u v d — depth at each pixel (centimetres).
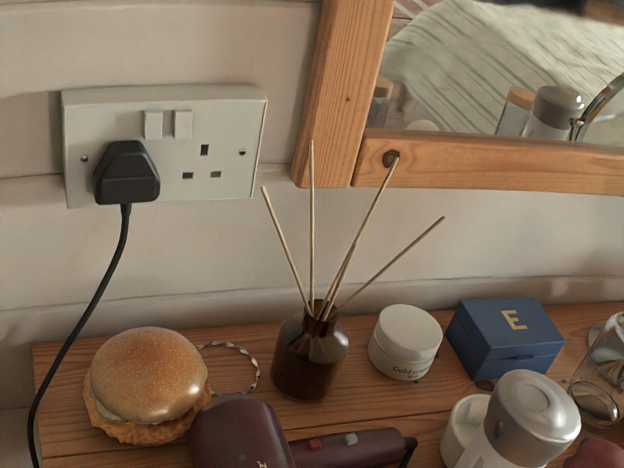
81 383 63.5
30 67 45.2
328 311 55.6
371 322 70.9
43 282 61.2
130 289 63.8
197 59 47.0
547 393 43.0
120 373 55.2
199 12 44.1
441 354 68.7
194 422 54.4
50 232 57.2
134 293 64.3
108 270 55.1
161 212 57.7
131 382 54.8
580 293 75.6
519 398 42.6
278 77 49.1
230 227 60.2
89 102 45.4
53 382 63.4
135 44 45.3
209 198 53.5
